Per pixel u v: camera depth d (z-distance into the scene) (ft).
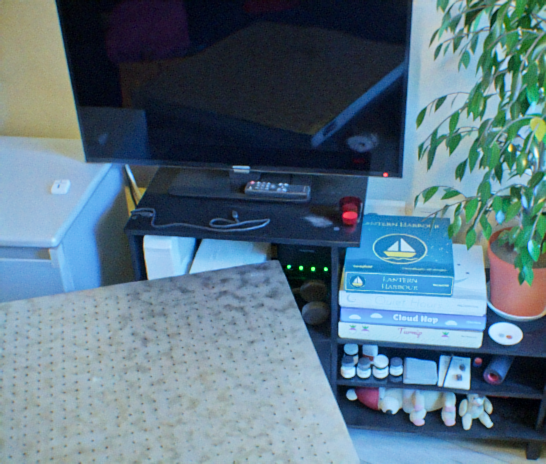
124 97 7.245
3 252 6.854
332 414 5.257
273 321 6.031
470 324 7.352
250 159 7.492
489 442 8.524
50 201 7.117
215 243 7.982
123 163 7.641
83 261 7.280
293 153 7.414
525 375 8.050
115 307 6.155
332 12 6.623
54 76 7.985
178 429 5.140
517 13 6.189
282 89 7.059
